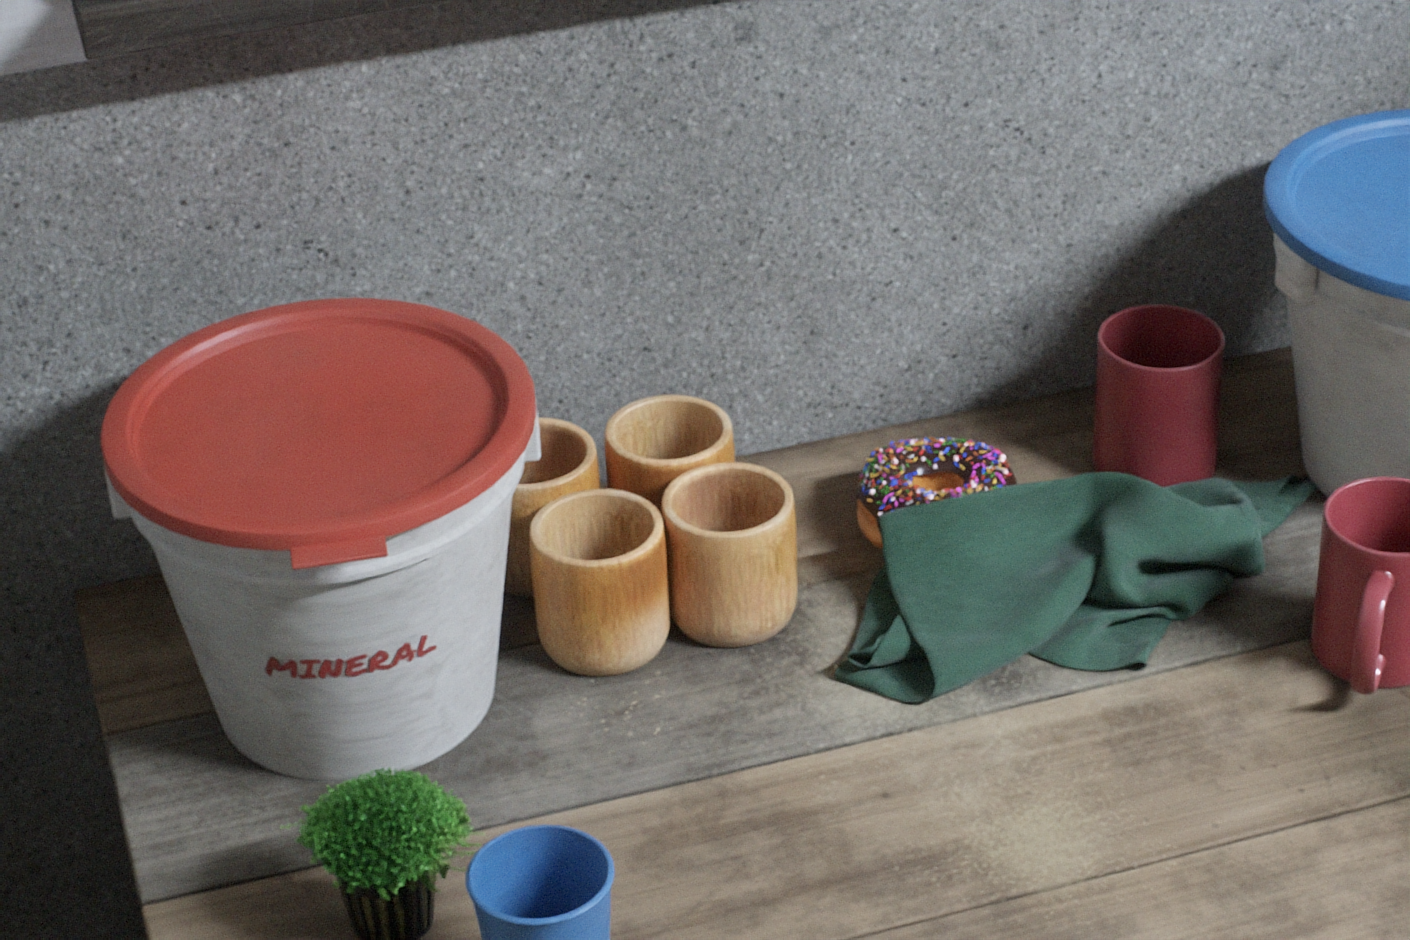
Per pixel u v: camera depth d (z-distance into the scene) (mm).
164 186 1677
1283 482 1876
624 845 1602
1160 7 1859
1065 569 1764
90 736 1863
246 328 1670
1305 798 1640
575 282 1814
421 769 1653
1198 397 1848
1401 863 1593
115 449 1561
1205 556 1778
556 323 1825
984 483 1814
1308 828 1617
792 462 1915
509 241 1781
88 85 1626
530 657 1740
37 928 1930
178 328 1730
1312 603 1791
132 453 1563
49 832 1892
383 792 1514
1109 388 1856
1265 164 1956
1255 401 1980
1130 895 1572
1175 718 1698
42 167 1642
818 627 1767
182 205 1688
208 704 1700
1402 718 1699
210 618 1575
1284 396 1986
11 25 1590
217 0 1558
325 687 1590
